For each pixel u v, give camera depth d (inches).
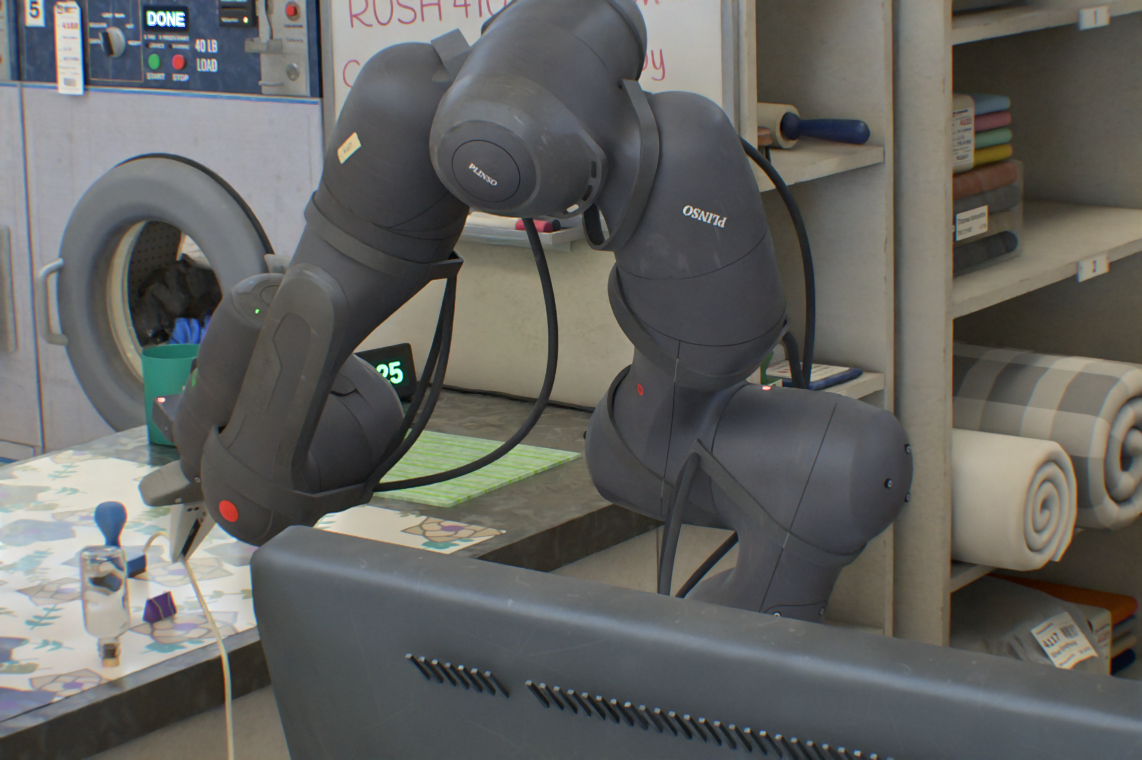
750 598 77.23
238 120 186.24
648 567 111.30
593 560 108.06
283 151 184.25
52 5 195.39
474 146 70.02
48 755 83.94
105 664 88.64
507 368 126.81
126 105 192.61
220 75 186.48
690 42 116.79
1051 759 28.36
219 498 80.41
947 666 29.56
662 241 72.48
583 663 31.97
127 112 192.68
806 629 30.86
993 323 163.39
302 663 34.72
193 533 90.67
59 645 91.08
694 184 71.76
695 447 76.96
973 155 136.27
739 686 30.69
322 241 76.53
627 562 110.02
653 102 72.53
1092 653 140.19
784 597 77.24
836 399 76.64
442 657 33.20
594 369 123.76
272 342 77.62
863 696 29.75
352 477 82.00
